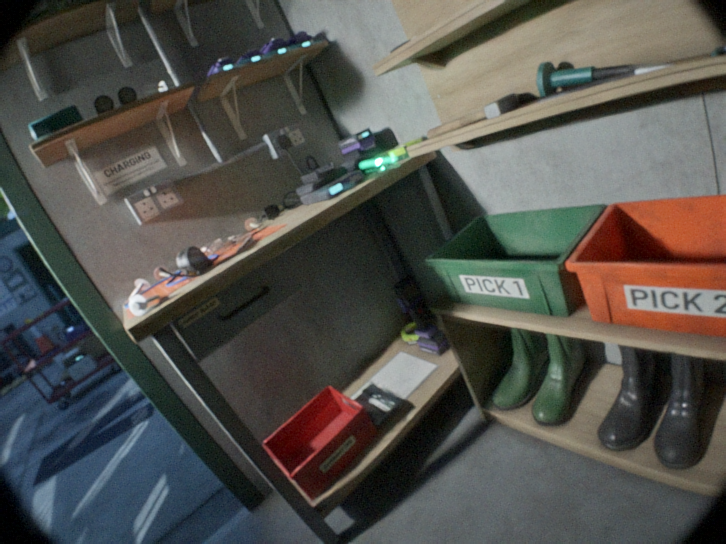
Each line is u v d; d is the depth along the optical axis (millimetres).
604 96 592
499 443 1127
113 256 1029
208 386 809
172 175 1119
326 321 1454
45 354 3407
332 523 1112
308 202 1113
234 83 1126
